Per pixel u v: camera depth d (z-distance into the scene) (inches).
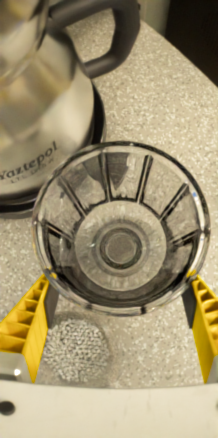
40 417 3.59
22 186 10.79
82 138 11.23
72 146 10.81
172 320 12.25
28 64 7.47
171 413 3.64
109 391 4.05
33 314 5.95
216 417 3.49
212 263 12.64
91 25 15.30
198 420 3.48
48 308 6.55
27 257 12.92
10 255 12.96
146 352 12.02
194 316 6.47
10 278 12.77
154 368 11.87
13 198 11.88
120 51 11.41
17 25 5.60
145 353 12.01
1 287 12.70
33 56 7.48
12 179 10.17
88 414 3.67
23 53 6.71
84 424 3.52
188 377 11.73
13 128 8.27
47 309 6.49
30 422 3.50
